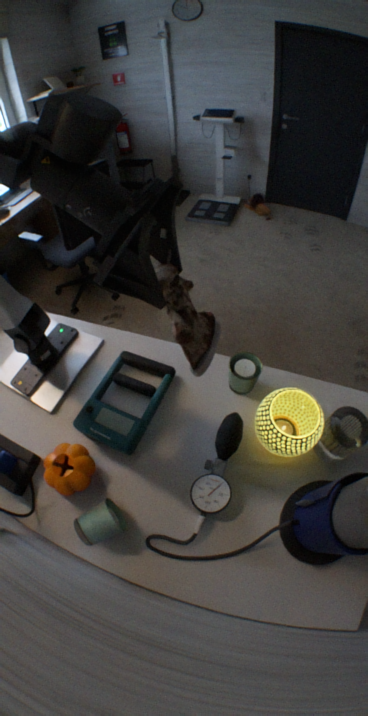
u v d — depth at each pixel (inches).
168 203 11.49
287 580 13.41
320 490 13.34
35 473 18.79
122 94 89.16
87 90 89.48
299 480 17.31
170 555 14.97
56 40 60.76
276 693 3.97
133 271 11.37
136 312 76.45
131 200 9.72
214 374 22.93
